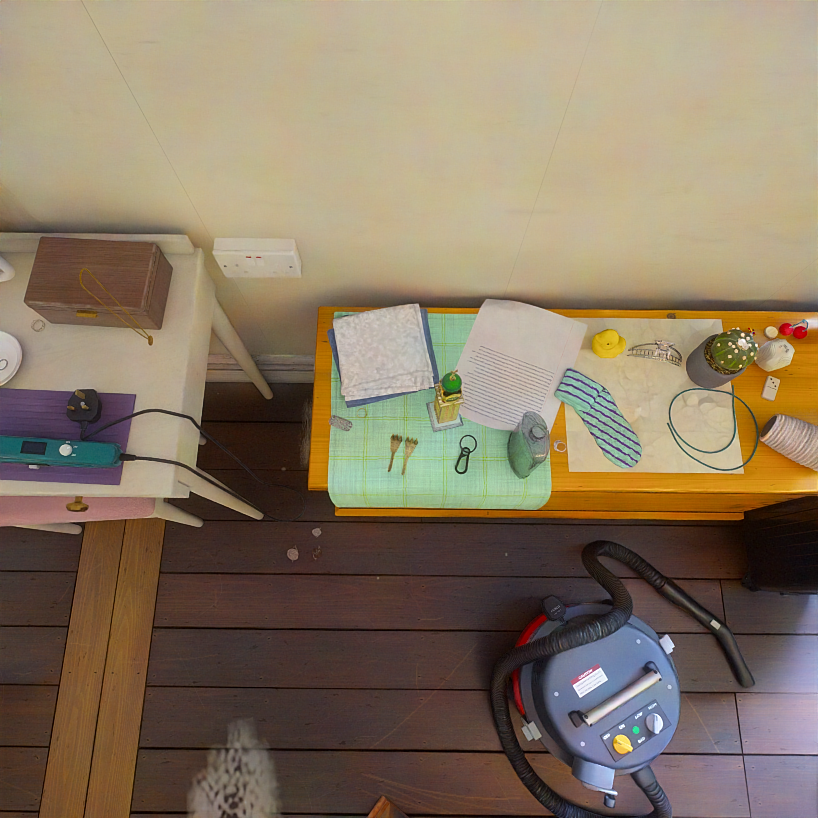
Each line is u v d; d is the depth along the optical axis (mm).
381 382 1177
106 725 1551
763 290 1282
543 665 1319
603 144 873
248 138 869
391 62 742
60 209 1036
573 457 1179
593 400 1194
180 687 1578
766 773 1526
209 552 1675
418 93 787
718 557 1676
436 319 1260
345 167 926
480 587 1651
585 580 1657
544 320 1260
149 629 1617
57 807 1499
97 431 981
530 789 1483
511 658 1356
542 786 1484
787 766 1531
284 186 971
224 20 690
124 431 995
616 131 848
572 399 1198
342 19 687
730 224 1057
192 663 1594
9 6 676
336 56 734
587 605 1413
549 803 1471
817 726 1557
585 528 1697
